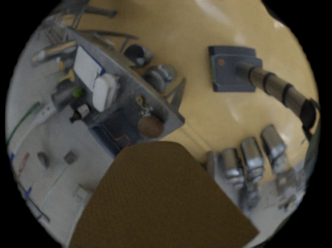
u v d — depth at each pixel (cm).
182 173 7.3
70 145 39.1
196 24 60.6
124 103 35.9
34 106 19.7
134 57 97.4
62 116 40.8
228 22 45.5
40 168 17.3
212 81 95.7
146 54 79.1
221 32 57.4
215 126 130.6
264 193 177.6
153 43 86.2
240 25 41.0
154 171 7.9
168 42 82.1
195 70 94.5
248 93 85.9
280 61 36.2
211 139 147.4
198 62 87.9
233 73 64.2
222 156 147.7
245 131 117.3
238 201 153.6
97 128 34.5
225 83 72.6
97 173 43.4
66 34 16.9
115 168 8.5
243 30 43.5
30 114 19.1
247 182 137.1
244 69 46.6
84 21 61.2
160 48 88.6
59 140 34.5
